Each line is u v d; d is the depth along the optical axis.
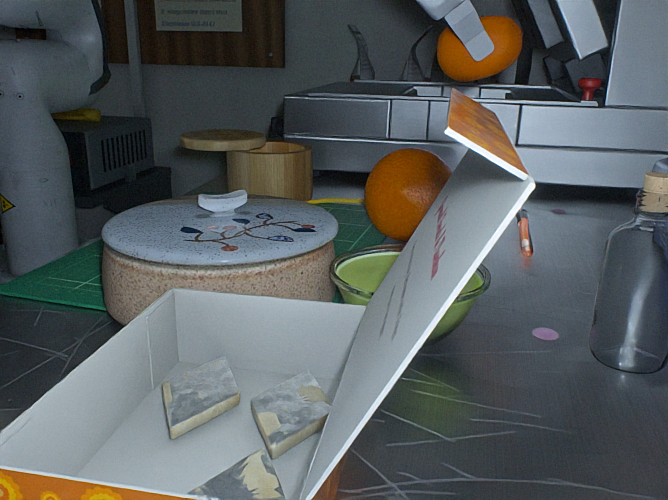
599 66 0.665
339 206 0.624
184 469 0.241
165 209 0.403
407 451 0.256
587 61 0.666
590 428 0.274
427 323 0.140
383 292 0.257
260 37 1.452
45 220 0.816
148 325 0.285
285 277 0.338
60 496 0.177
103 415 0.253
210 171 1.608
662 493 0.235
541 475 0.243
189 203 0.418
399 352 0.152
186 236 0.348
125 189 1.421
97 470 0.240
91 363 0.241
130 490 0.171
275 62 1.463
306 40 1.449
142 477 0.236
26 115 0.765
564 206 0.653
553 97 0.766
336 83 0.952
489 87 0.925
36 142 0.783
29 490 0.179
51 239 0.827
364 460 0.250
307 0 1.421
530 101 0.671
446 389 0.303
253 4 1.433
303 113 0.732
